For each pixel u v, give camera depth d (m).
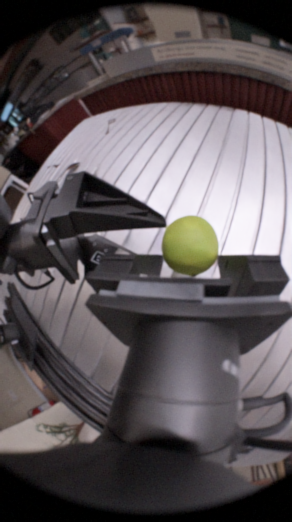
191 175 0.267
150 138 0.332
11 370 1.087
